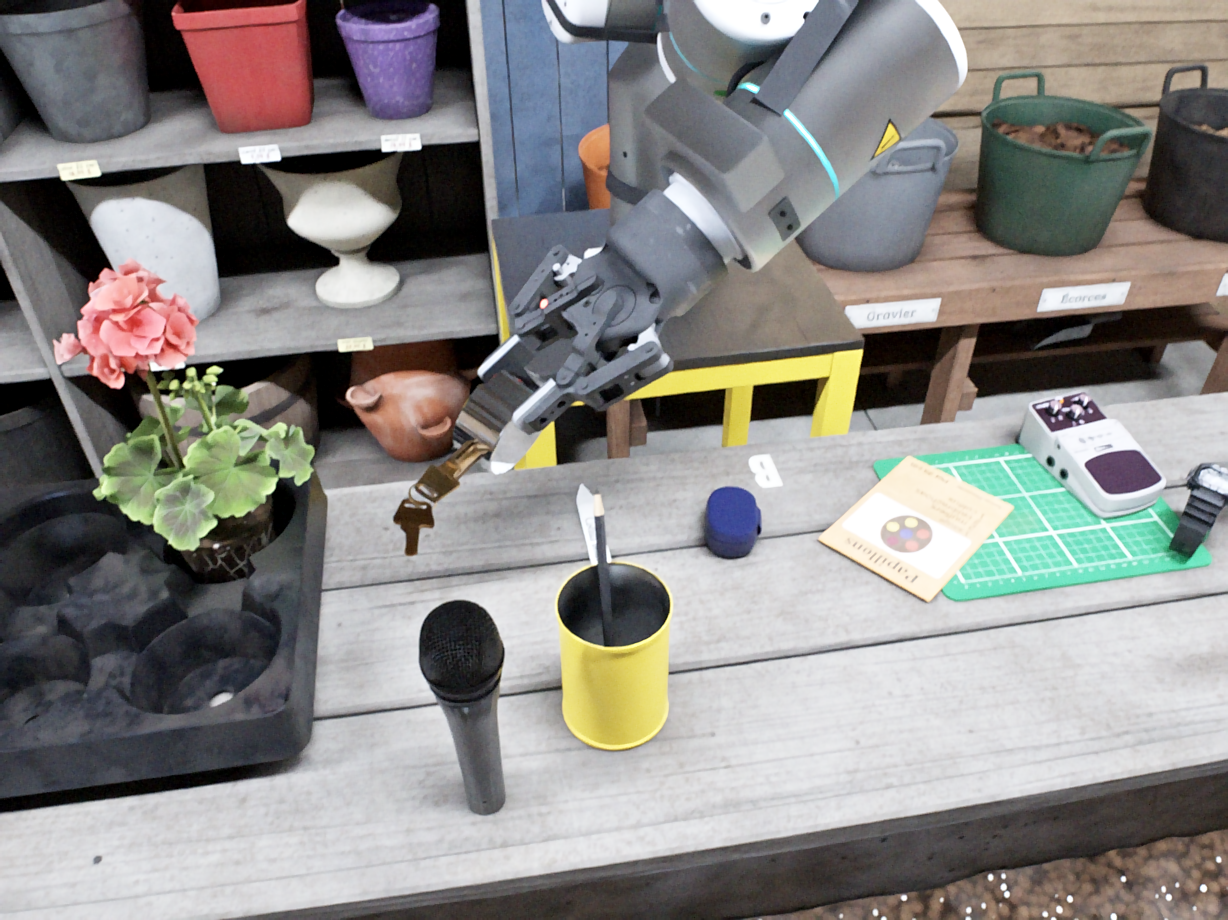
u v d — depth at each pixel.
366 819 0.627
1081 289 1.984
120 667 0.669
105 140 1.605
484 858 0.593
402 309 1.898
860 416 2.439
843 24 0.597
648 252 0.613
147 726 0.605
